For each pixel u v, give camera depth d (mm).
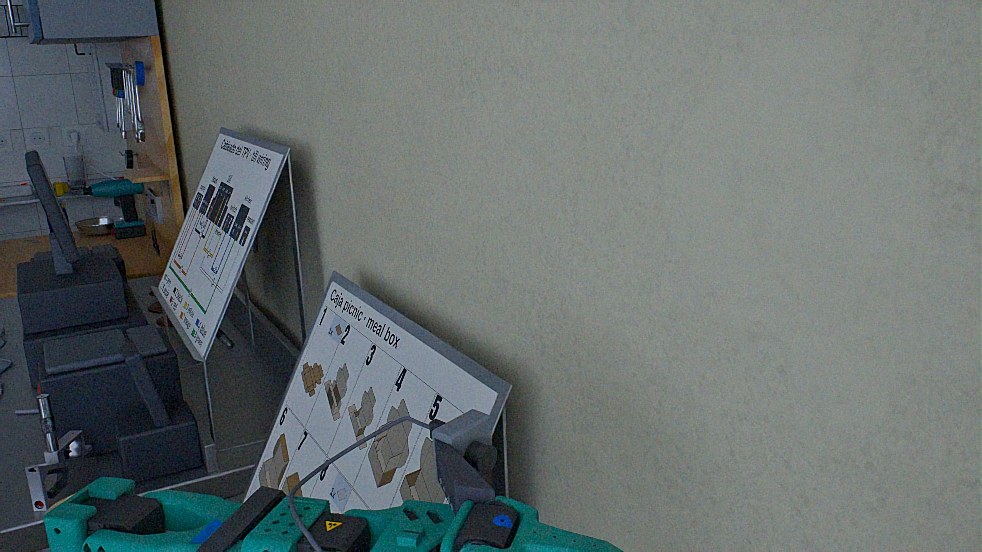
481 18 713
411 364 819
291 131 1280
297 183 1297
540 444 742
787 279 462
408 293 962
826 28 414
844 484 450
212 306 1200
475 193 775
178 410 1182
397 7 861
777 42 442
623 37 552
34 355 1454
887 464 423
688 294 536
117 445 1163
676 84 515
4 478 1157
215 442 1201
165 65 2249
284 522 459
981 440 377
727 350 513
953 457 391
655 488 601
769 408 489
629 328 598
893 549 429
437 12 783
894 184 395
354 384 906
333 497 863
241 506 479
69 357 1198
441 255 864
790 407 475
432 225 872
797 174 444
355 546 451
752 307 488
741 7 459
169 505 506
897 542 426
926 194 381
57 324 1488
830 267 435
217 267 1244
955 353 381
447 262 854
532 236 696
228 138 1446
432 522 453
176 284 1416
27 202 3176
